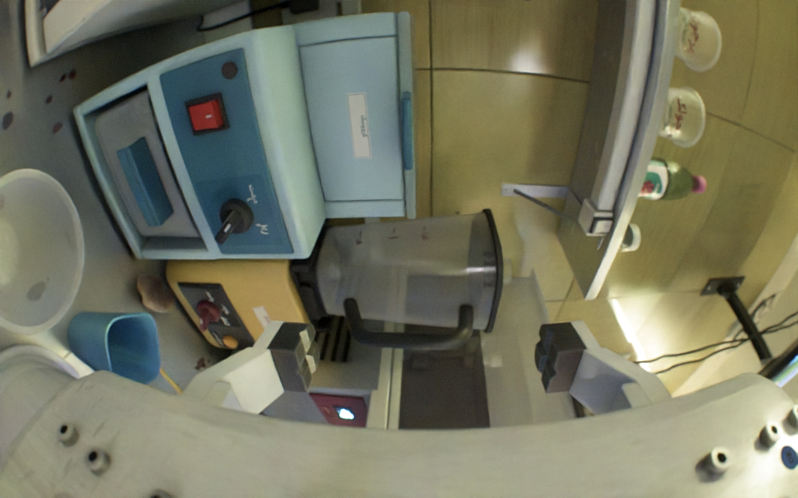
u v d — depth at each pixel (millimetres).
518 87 427
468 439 51
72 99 160
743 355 922
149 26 237
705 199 516
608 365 75
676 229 575
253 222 242
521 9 349
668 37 214
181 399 55
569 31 360
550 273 670
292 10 330
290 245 258
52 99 134
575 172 500
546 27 362
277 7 333
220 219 226
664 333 841
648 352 913
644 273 665
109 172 220
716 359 1027
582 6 331
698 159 461
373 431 53
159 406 50
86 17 93
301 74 229
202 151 200
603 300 728
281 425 53
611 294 714
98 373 54
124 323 219
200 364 400
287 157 219
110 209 242
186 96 171
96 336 164
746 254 610
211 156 203
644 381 65
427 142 495
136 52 232
